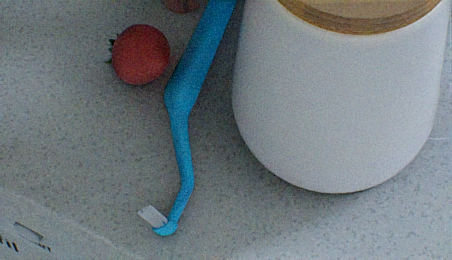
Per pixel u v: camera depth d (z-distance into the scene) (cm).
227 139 45.7
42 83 47.0
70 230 44.8
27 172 45.1
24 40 47.9
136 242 43.6
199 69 45.0
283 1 35.5
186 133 44.6
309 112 39.1
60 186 44.8
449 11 37.7
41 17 48.5
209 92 46.7
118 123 46.1
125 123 46.1
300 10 35.2
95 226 44.0
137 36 45.0
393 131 40.3
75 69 47.3
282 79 38.5
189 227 43.9
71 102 46.5
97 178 44.9
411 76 38.0
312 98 38.4
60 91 46.8
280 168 42.7
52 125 46.0
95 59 47.5
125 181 44.9
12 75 47.1
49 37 48.0
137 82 45.5
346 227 43.9
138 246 43.6
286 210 44.2
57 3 48.8
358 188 43.0
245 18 39.4
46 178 44.9
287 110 39.6
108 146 45.6
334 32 35.4
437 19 36.5
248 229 43.9
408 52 36.7
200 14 48.5
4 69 47.3
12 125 46.0
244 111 42.4
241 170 45.1
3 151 45.5
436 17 36.4
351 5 34.7
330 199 44.5
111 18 48.4
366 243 43.6
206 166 45.1
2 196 45.7
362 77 37.0
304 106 38.9
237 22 48.3
